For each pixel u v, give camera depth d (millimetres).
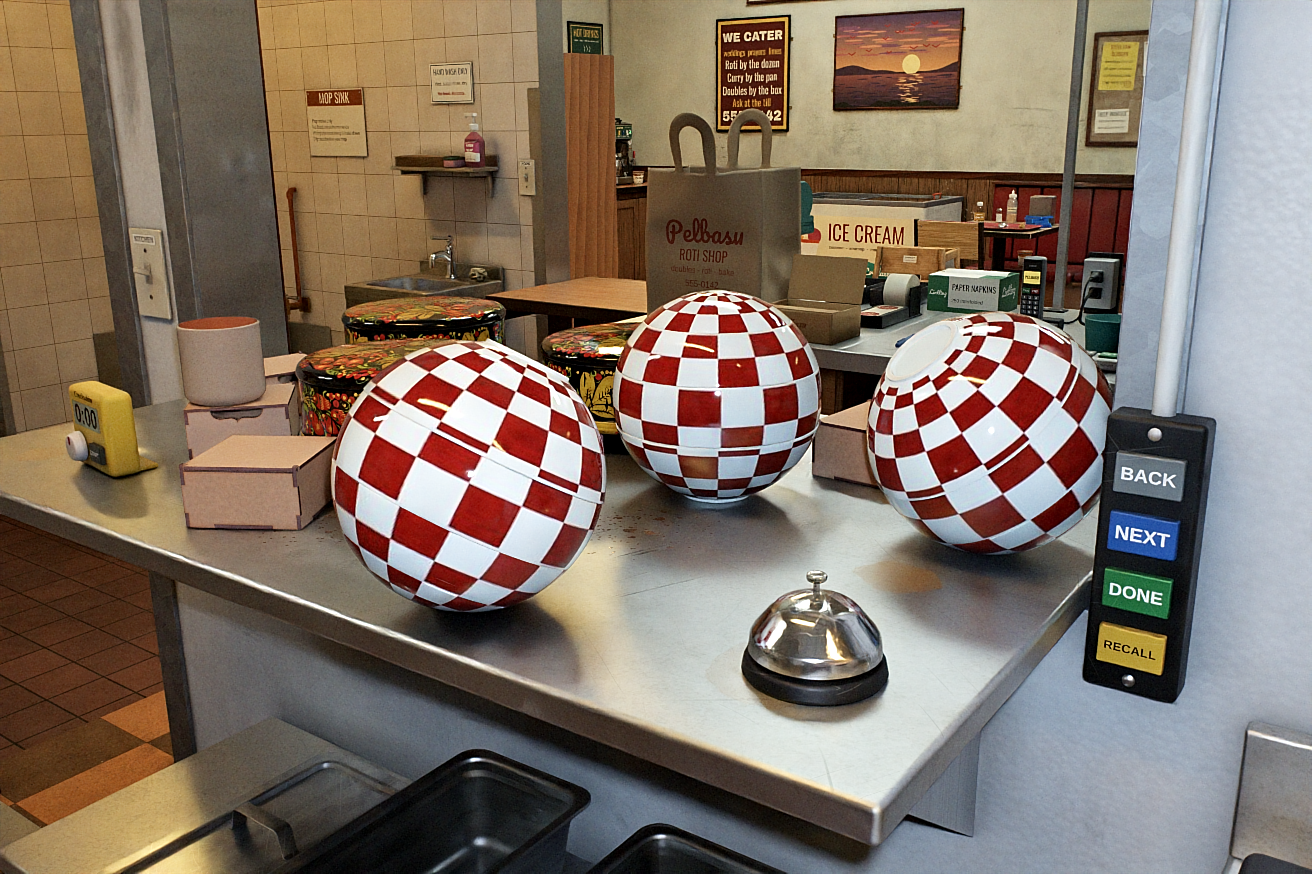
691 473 963
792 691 667
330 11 4163
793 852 1074
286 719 1539
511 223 3878
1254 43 713
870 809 572
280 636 1503
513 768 1223
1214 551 794
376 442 715
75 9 1446
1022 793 921
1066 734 888
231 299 1472
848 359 2405
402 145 4099
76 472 1130
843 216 7729
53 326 4334
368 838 1135
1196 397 778
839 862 1045
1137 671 809
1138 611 793
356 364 1081
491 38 3750
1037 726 901
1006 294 2834
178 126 1382
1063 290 2873
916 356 860
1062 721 887
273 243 1510
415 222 4148
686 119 2599
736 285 2691
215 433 1162
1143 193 763
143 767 2613
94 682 3013
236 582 867
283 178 4528
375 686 1404
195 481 958
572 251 4084
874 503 1013
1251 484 770
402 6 3950
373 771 1385
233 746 1460
